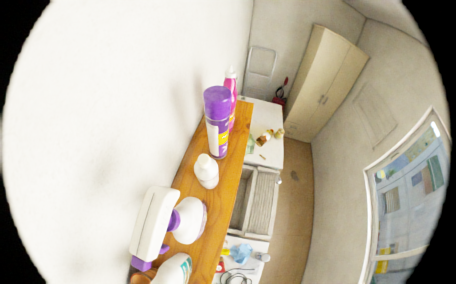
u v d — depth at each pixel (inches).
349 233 29.61
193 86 14.41
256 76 78.35
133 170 7.72
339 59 37.10
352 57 32.28
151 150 9.62
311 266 40.08
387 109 21.67
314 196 68.82
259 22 48.40
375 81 26.82
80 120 3.18
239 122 20.32
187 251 10.47
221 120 10.81
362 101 37.37
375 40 17.61
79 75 2.43
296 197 69.24
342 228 35.19
